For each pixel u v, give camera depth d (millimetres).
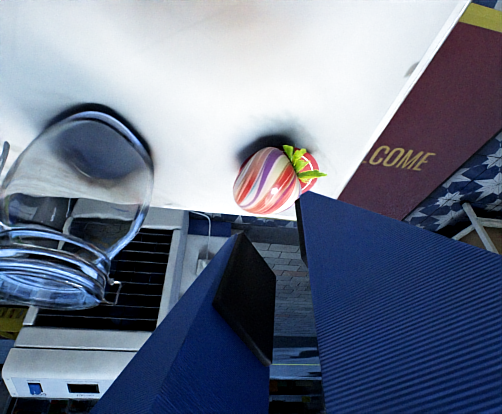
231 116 162
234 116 162
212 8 118
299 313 3104
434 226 1630
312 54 134
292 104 156
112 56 133
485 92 926
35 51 131
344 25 123
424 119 1015
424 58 135
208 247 1422
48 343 787
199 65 138
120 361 793
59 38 126
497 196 1398
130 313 995
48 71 139
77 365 769
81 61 135
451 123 1029
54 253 112
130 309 1004
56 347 786
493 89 916
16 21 120
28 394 779
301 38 128
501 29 766
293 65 138
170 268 982
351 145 181
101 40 127
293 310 3007
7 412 1016
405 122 1026
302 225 56
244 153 186
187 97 152
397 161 1190
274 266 2073
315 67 139
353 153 187
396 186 1325
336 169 199
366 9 118
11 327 1318
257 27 124
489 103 960
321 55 134
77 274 114
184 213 1153
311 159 190
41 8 116
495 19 748
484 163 1207
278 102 155
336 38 128
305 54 134
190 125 167
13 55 132
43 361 760
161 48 131
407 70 140
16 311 1365
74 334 812
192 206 234
